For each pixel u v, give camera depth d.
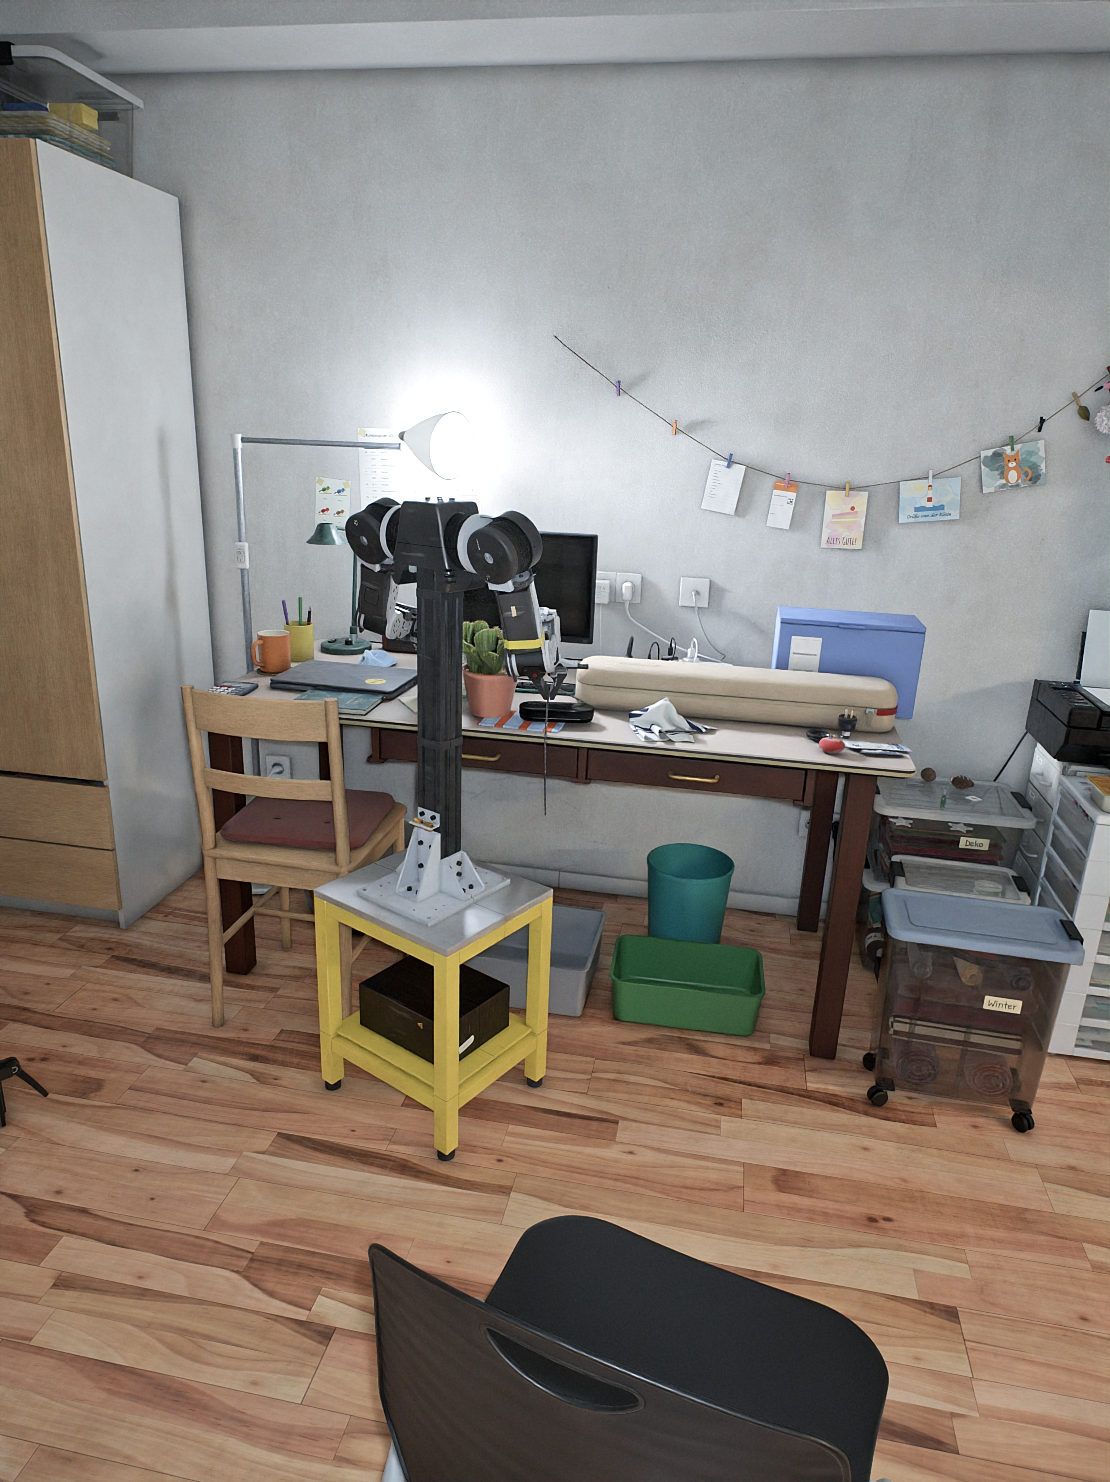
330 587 2.861
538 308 2.523
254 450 2.779
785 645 2.297
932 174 2.274
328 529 2.563
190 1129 1.928
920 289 2.349
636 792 2.876
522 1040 2.027
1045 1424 1.416
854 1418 0.944
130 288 2.428
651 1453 0.630
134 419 2.493
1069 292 2.294
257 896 2.872
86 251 2.257
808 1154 1.929
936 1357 1.512
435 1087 1.831
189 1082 2.063
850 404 2.454
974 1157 1.940
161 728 2.744
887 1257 1.694
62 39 2.320
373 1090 2.062
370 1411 1.394
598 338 2.518
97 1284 1.579
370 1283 1.601
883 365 2.414
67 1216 1.709
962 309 2.345
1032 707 2.524
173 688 2.785
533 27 2.137
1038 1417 1.425
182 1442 1.342
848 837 2.060
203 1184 1.792
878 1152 1.943
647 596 2.695
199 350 2.722
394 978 2.026
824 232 2.351
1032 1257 1.706
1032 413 2.384
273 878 2.132
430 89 2.417
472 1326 0.657
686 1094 2.090
